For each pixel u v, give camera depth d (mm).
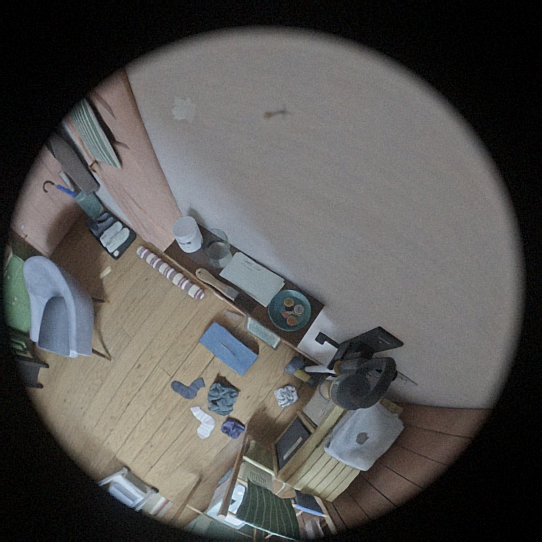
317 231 416
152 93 299
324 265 498
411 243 286
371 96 154
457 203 183
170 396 1469
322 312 731
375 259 371
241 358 1482
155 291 1748
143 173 685
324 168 284
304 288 667
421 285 334
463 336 334
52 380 1410
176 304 1713
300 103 211
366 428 846
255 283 684
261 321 648
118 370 1515
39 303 1178
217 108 282
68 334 1155
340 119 203
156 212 1072
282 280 689
